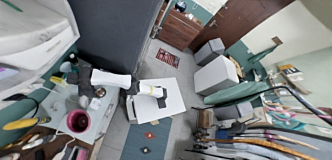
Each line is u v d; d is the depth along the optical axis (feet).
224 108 6.138
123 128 4.341
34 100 1.266
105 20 1.229
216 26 6.436
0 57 0.691
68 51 1.817
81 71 1.163
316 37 5.020
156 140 4.672
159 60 6.944
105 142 3.747
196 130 5.805
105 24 1.293
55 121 1.455
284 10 4.273
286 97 5.555
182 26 6.256
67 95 1.756
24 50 0.750
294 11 4.277
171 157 4.547
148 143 4.464
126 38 1.469
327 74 4.970
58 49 1.045
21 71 0.837
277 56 6.297
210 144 5.749
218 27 6.444
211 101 5.075
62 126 1.478
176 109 2.763
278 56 6.273
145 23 1.178
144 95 2.565
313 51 5.581
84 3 1.002
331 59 5.115
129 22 1.206
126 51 1.740
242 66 8.722
